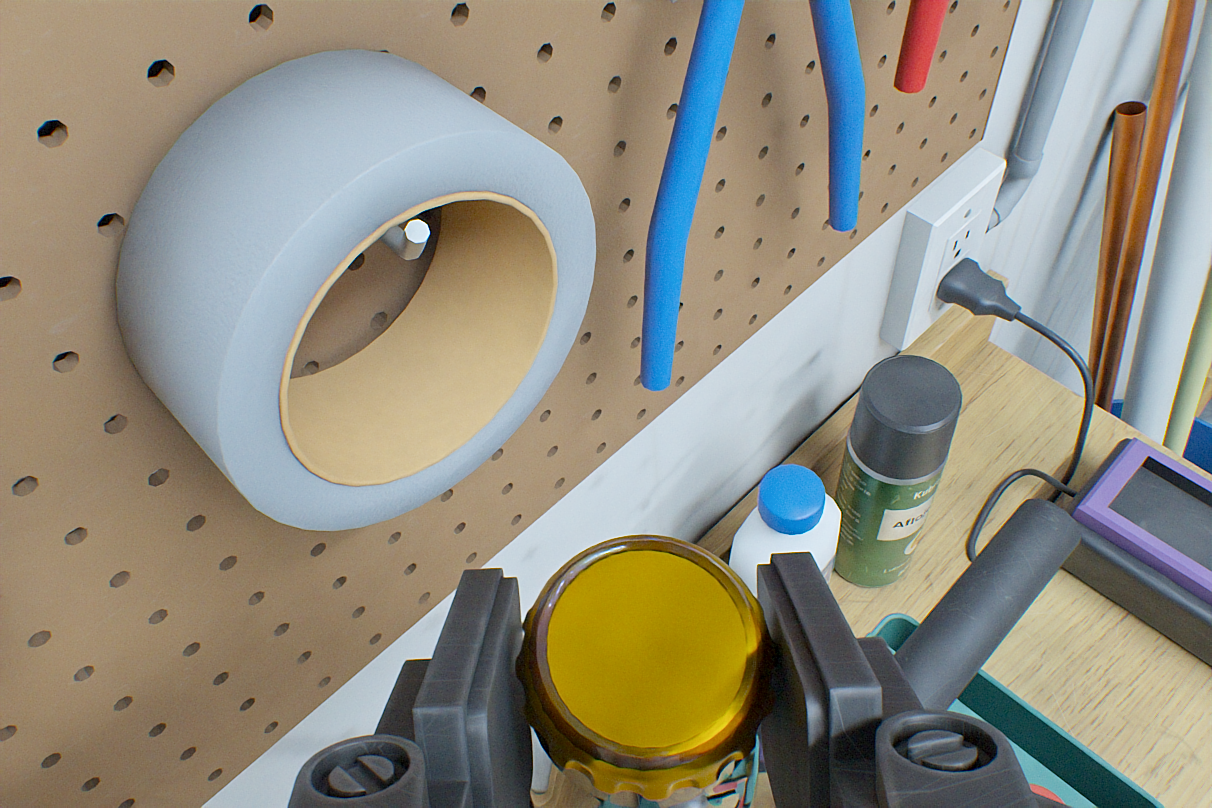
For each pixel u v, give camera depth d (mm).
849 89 358
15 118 203
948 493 736
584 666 117
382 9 248
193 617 328
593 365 415
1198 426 1155
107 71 210
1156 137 716
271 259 199
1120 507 664
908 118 490
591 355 409
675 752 112
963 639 417
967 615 422
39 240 220
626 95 332
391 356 297
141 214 222
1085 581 681
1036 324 624
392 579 400
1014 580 430
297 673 390
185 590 318
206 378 210
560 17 291
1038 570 434
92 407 255
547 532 508
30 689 295
